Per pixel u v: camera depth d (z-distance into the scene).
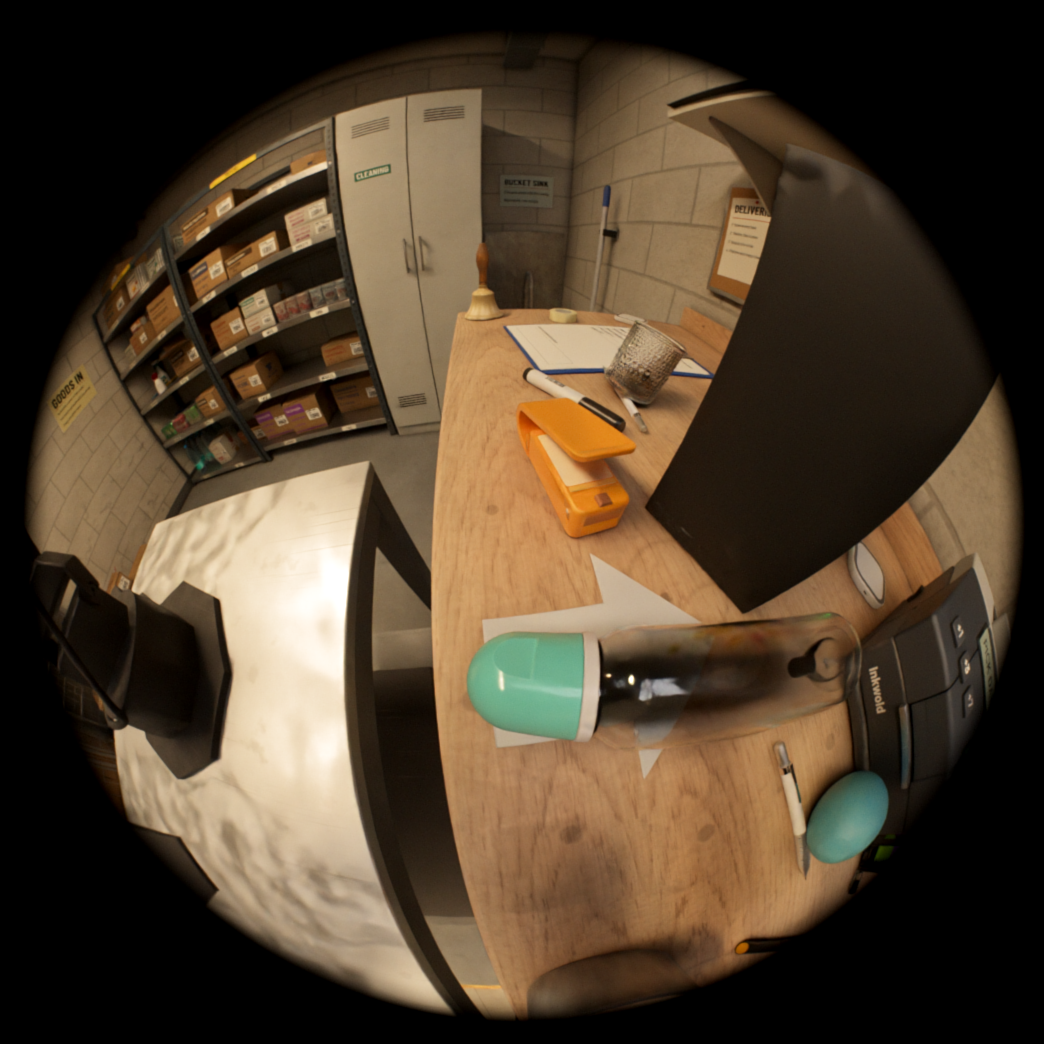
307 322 1.222
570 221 1.014
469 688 0.098
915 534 0.135
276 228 0.619
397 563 0.395
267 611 0.173
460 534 0.180
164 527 0.211
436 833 0.377
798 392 0.073
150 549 0.186
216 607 0.161
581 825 0.084
